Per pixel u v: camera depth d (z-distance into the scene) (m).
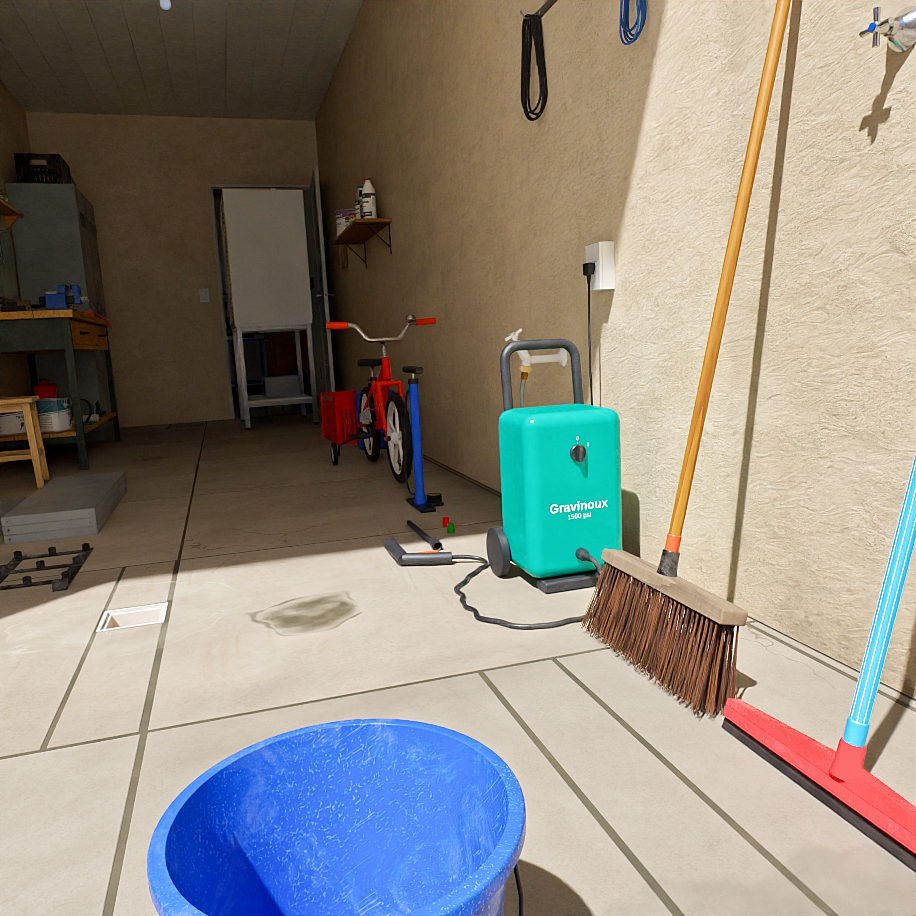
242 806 0.683
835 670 1.372
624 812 0.996
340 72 5.606
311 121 7.046
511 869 0.539
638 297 1.954
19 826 1.033
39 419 4.396
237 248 5.871
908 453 1.220
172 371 6.984
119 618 1.898
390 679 1.427
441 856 0.714
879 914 0.803
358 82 5.027
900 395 1.224
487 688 1.369
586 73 2.103
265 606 1.871
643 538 2.044
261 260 5.938
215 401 7.129
